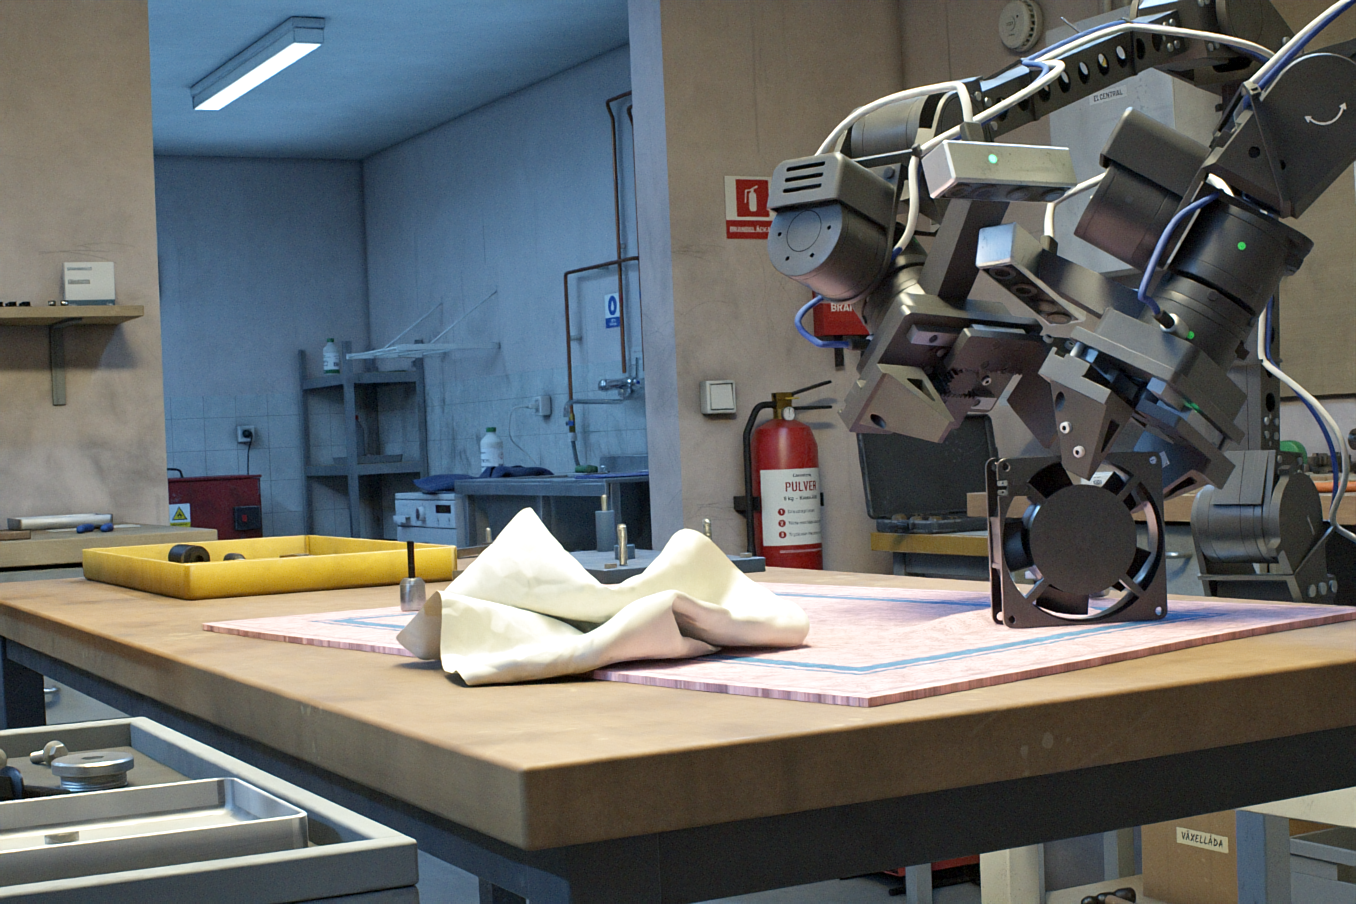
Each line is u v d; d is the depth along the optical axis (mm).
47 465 3717
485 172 8104
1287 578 1525
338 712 897
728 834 794
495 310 8074
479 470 8298
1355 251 3417
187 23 6261
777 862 805
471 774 757
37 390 3711
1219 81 1568
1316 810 1349
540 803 718
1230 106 1070
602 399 6888
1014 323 1178
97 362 3763
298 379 9259
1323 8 3452
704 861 789
